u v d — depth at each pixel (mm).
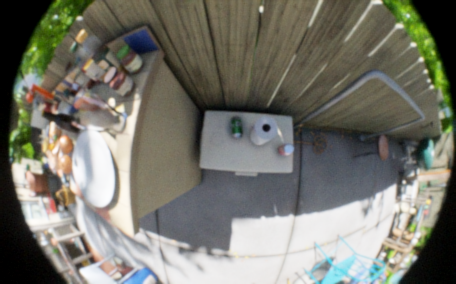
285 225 997
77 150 267
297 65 428
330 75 428
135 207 270
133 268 827
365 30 153
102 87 332
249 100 795
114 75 224
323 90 554
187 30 306
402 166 872
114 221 233
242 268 898
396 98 332
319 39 276
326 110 778
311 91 590
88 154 273
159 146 458
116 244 918
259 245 963
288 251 922
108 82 222
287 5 198
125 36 245
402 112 408
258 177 1109
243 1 210
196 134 933
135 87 315
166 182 508
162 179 475
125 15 185
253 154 795
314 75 461
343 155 1102
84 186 243
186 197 1089
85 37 117
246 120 839
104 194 239
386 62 197
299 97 676
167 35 317
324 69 405
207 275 876
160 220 1038
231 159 794
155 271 855
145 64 332
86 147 279
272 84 592
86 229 906
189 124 779
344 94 393
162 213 1055
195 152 929
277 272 854
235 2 215
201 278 861
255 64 465
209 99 815
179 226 1026
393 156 1014
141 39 276
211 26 298
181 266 904
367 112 641
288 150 673
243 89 670
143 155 359
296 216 1011
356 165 1065
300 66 429
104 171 260
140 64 312
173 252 951
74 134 301
